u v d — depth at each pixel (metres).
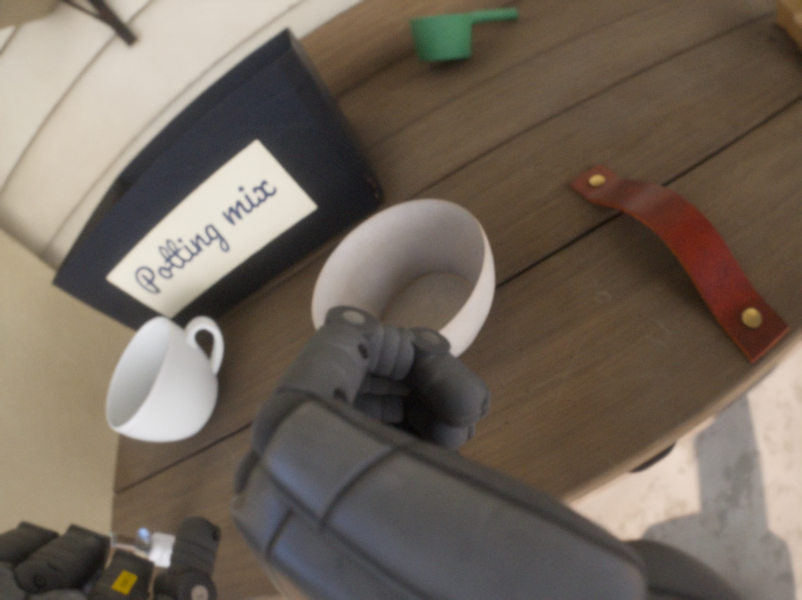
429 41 0.383
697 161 0.195
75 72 0.395
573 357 0.175
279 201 0.277
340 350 0.080
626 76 0.269
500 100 0.329
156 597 0.084
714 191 0.178
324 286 0.219
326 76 0.528
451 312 0.219
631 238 0.192
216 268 0.302
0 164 0.423
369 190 0.298
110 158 0.515
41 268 0.521
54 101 0.408
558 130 0.269
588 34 0.337
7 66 0.334
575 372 0.170
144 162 0.409
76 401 0.490
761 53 0.207
